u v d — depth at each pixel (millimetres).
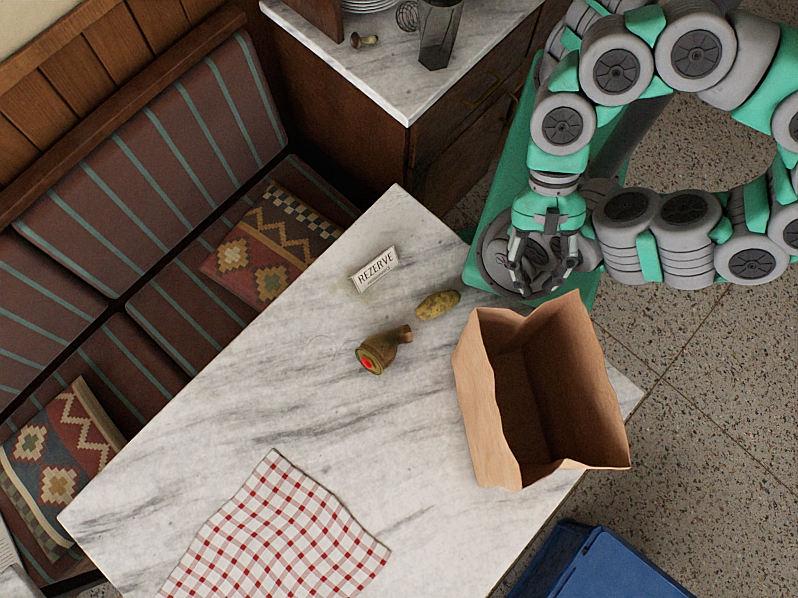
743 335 1944
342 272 1172
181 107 1169
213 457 1064
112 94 1098
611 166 1035
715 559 1736
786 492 1797
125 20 1000
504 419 1093
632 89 549
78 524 1022
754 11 2356
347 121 1385
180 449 1066
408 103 1143
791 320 1963
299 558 1018
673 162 2127
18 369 1278
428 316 1124
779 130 534
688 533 1758
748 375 1904
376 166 1464
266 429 1080
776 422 1861
